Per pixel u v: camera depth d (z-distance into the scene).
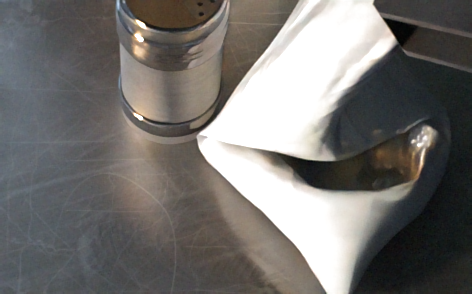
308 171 0.547
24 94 0.559
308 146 0.496
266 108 0.496
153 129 0.538
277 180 0.502
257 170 0.512
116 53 0.577
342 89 0.468
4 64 0.568
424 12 0.402
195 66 0.498
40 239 0.518
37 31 0.581
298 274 0.521
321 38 0.461
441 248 0.535
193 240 0.525
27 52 0.573
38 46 0.576
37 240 0.518
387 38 0.446
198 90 0.518
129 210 0.531
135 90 0.521
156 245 0.522
